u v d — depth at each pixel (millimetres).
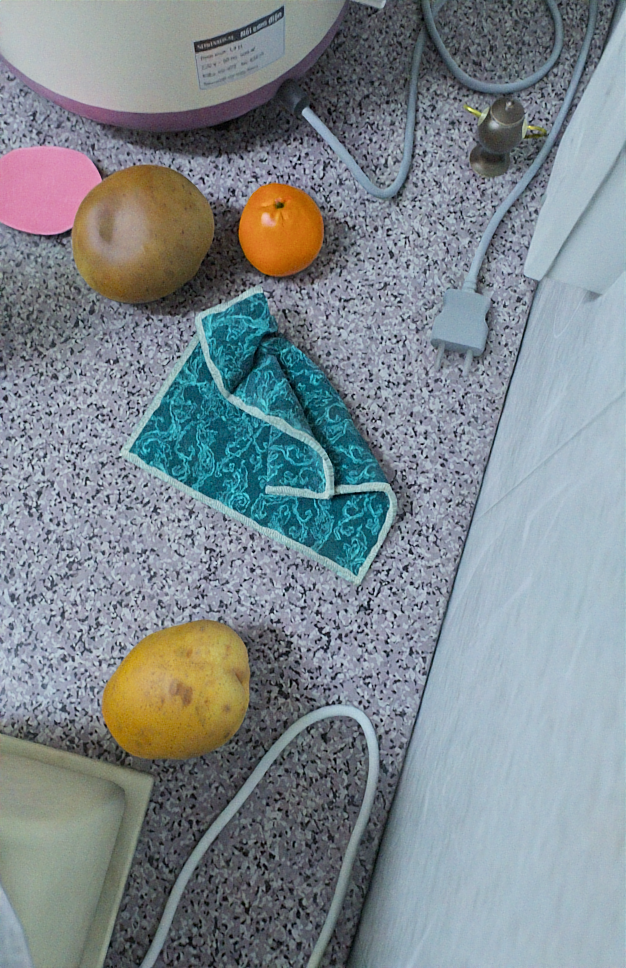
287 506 496
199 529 495
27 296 532
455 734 358
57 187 547
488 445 511
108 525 495
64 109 567
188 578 488
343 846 453
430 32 574
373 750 460
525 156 562
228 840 453
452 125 567
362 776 462
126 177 475
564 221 300
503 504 417
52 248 540
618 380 280
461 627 425
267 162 558
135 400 515
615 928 160
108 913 436
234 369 496
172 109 500
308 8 476
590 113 296
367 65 579
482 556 430
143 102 492
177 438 506
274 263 506
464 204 552
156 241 470
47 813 336
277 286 536
